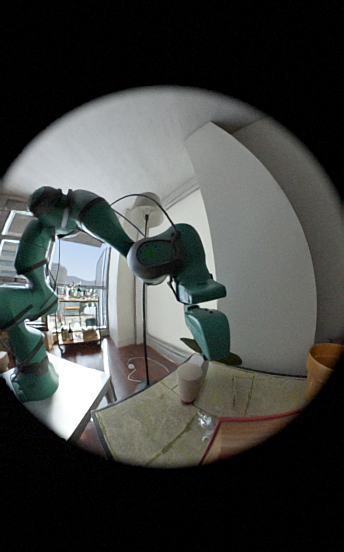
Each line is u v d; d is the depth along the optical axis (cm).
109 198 143.1
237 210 34.6
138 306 167.8
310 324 14.0
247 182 29.6
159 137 59.6
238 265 34.7
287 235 21.3
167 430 8.8
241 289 33.2
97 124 33.1
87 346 122.9
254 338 26.9
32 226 16.4
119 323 146.6
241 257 34.0
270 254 26.1
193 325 20.9
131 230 180.6
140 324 165.3
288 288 21.1
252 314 29.1
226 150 33.8
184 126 46.9
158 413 13.0
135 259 17.9
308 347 12.5
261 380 16.3
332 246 15.1
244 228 32.9
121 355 117.7
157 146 70.3
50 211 16.7
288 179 26.1
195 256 19.8
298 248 18.8
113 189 126.4
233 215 36.0
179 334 119.0
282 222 22.1
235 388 17.1
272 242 25.4
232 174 34.2
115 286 158.1
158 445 5.6
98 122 31.5
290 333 18.3
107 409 12.0
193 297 14.6
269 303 25.3
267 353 22.1
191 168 99.1
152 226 101.0
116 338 147.4
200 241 21.3
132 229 182.3
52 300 24.9
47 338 83.3
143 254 17.9
